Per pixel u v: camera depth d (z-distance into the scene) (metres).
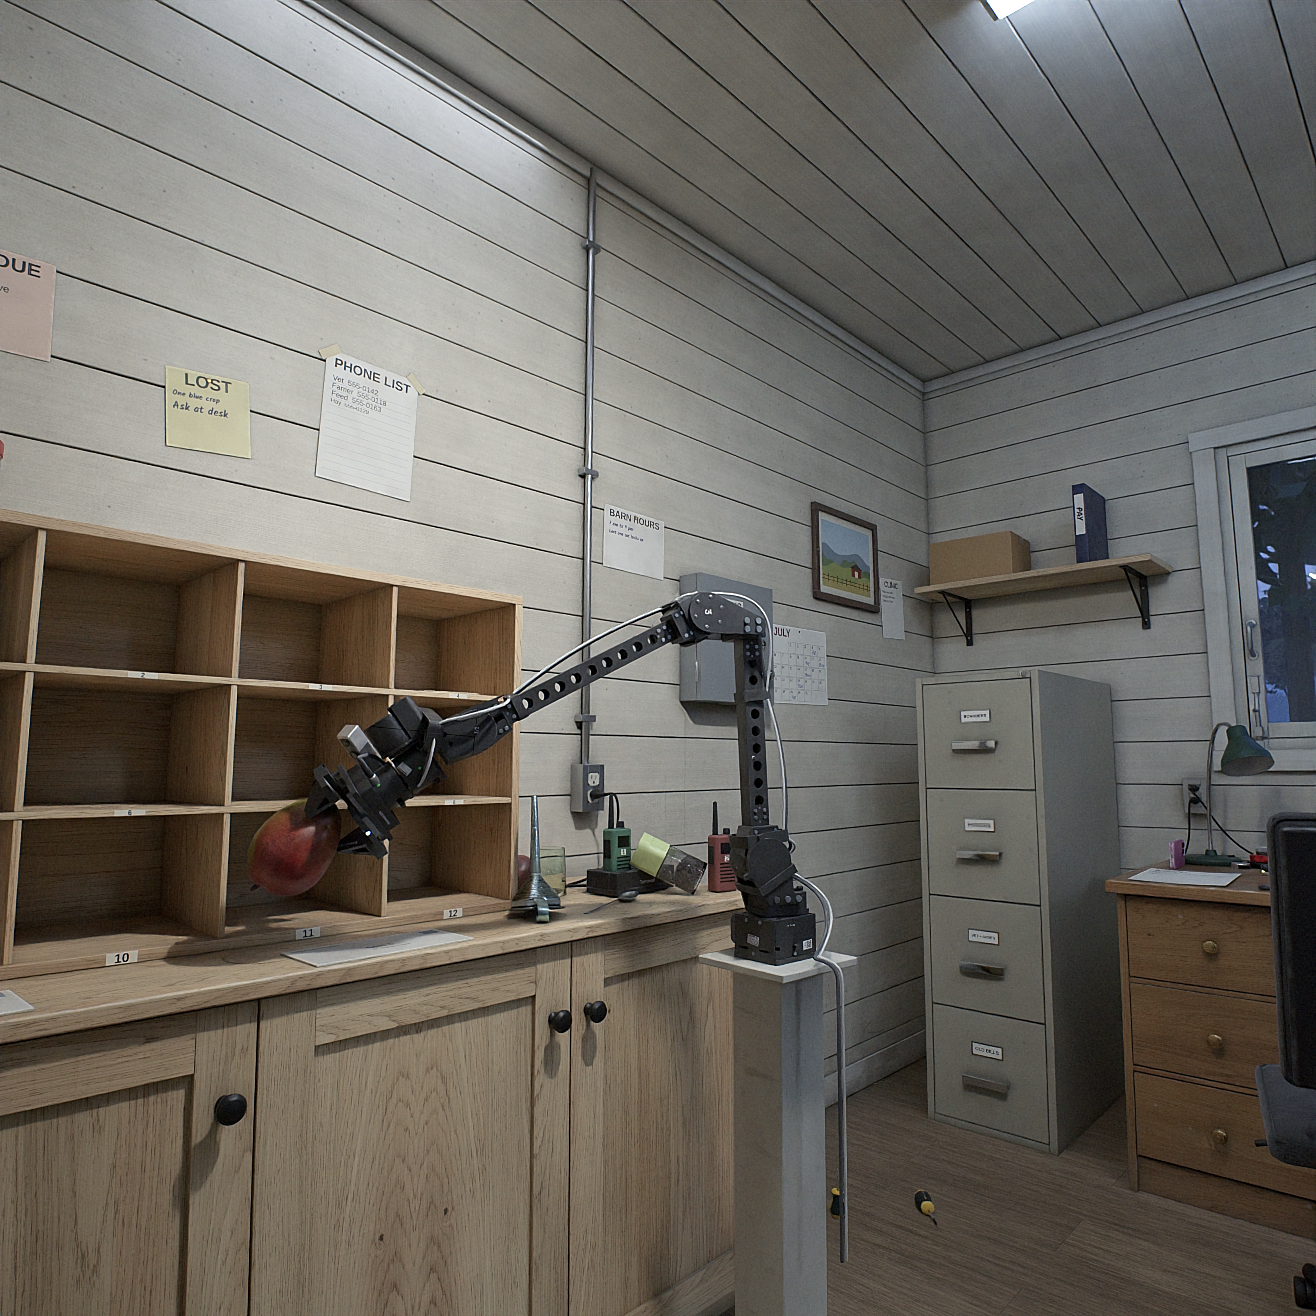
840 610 2.927
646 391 2.314
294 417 1.602
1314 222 2.425
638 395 2.290
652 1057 1.500
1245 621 2.673
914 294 2.850
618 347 2.249
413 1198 1.157
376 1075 1.136
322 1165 1.073
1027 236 2.523
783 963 1.292
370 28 1.769
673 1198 1.508
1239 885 2.043
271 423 1.570
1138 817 2.837
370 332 1.731
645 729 2.205
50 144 1.341
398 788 1.146
